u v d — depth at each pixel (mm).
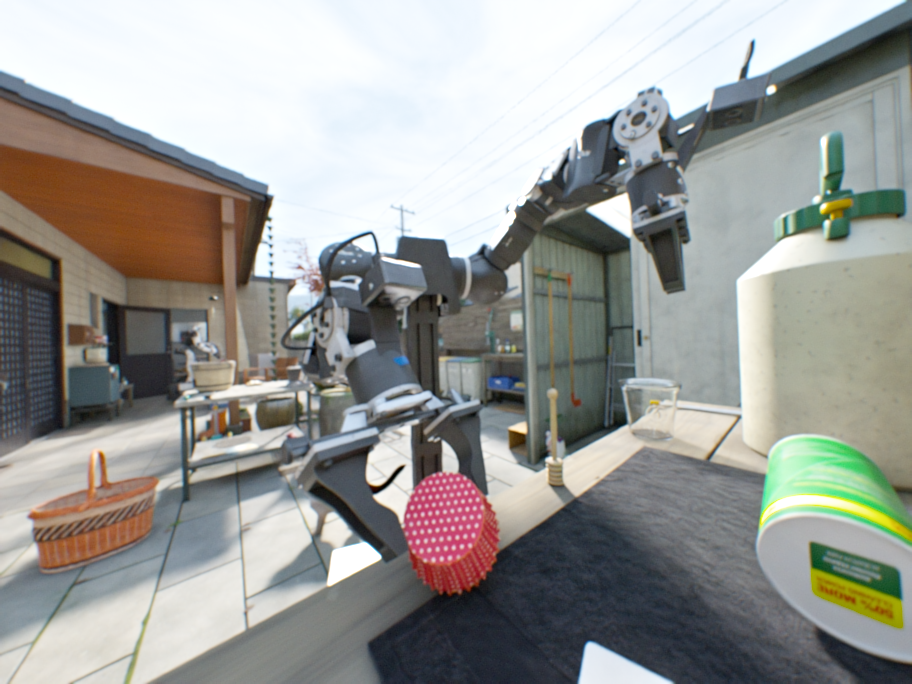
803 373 344
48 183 2810
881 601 144
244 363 7720
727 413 586
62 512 1337
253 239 4492
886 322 299
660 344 1594
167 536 1570
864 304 307
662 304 1582
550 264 2582
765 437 383
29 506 1934
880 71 1034
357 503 171
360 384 232
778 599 177
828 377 327
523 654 152
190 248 4750
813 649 149
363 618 181
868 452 308
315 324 274
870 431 306
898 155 1015
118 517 1451
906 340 293
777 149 1240
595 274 3121
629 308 3078
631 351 3073
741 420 552
